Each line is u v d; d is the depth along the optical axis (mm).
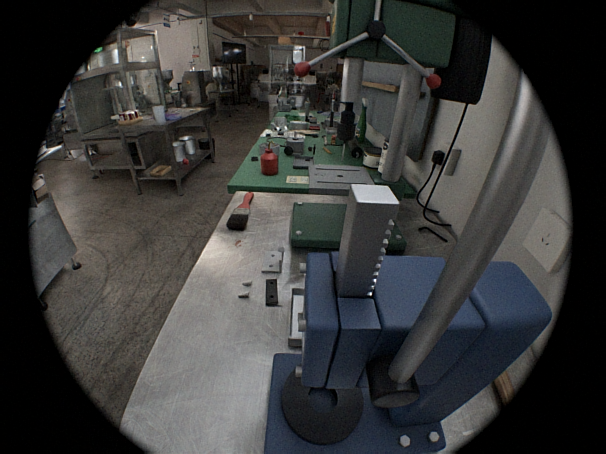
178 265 1682
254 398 318
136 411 283
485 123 560
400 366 128
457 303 92
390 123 1145
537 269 403
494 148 533
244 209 727
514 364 349
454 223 699
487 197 71
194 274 515
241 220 678
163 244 1872
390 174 575
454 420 288
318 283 163
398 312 145
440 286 95
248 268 538
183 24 7123
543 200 394
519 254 454
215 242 612
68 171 3233
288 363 336
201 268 531
